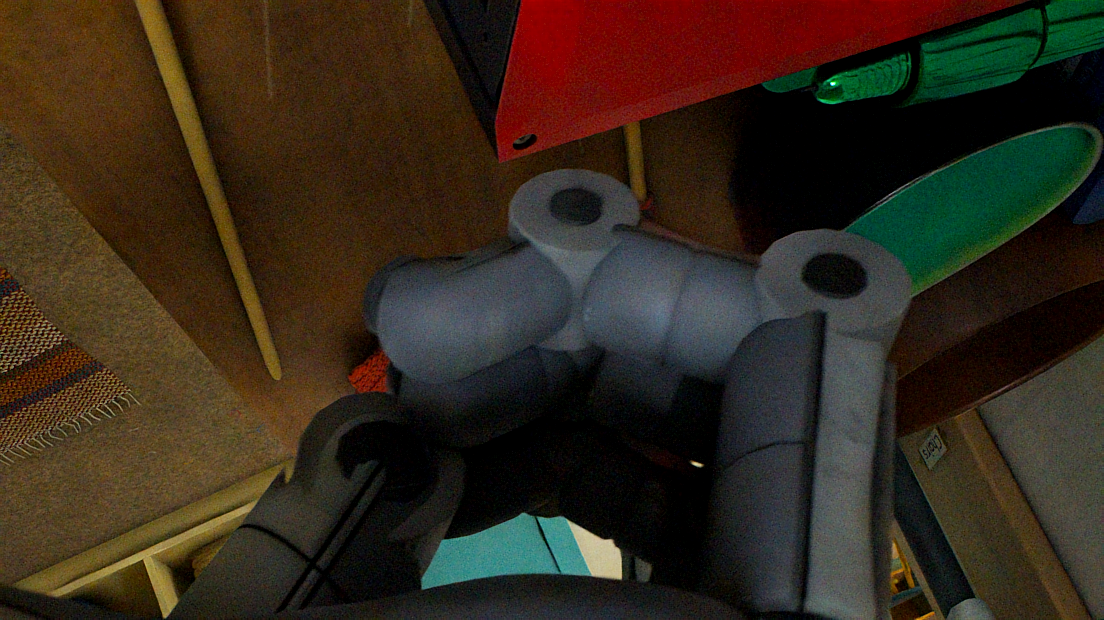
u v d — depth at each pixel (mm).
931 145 389
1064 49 328
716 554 117
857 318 128
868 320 128
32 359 1912
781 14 277
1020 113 387
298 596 145
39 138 332
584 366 157
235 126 357
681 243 135
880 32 300
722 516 119
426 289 135
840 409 123
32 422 2096
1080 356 812
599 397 157
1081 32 325
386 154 398
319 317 483
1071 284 503
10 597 98
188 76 331
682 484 166
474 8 271
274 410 548
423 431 155
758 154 433
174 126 348
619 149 449
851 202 403
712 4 264
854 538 115
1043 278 503
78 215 1631
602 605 101
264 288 448
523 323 139
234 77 338
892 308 128
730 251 138
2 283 1705
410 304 135
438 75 370
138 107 335
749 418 124
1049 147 446
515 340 140
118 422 2225
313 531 150
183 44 319
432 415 153
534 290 138
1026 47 319
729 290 133
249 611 144
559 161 441
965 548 1095
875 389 127
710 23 270
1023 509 977
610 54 267
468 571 2498
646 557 173
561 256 137
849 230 501
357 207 421
